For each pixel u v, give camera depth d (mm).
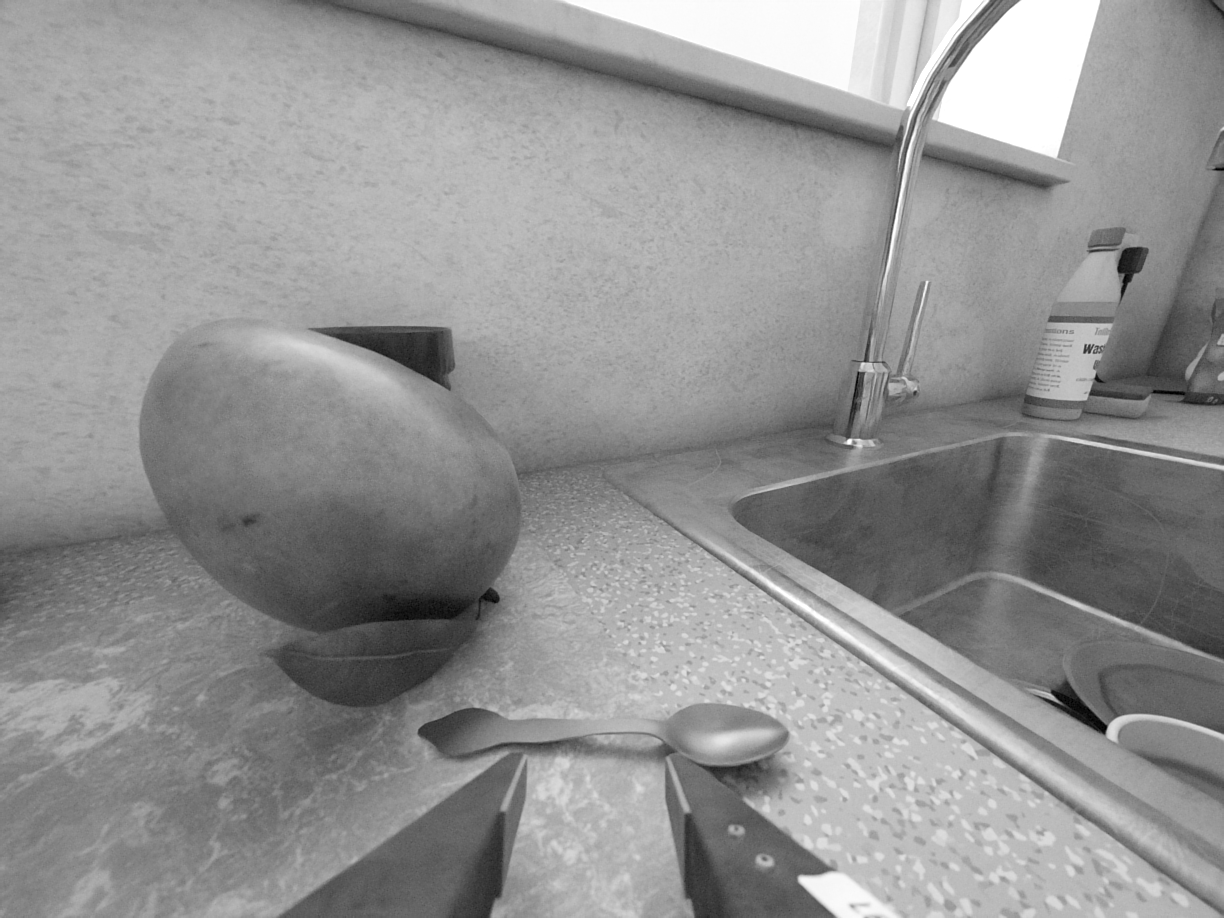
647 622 205
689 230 396
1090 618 478
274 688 167
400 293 311
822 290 489
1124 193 728
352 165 279
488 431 183
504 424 371
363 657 138
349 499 130
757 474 381
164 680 170
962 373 663
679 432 456
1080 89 595
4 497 252
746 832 83
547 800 130
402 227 300
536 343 364
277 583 132
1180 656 402
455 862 73
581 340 380
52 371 247
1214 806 128
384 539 136
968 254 588
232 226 263
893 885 112
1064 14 589
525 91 310
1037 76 620
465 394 350
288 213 272
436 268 316
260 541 126
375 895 65
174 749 144
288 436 124
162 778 135
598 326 384
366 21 264
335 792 131
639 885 111
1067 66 593
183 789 132
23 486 254
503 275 338
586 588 229
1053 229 663
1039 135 626
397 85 278
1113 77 622
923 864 116
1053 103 610
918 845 121
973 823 126
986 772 140
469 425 170
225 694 164
